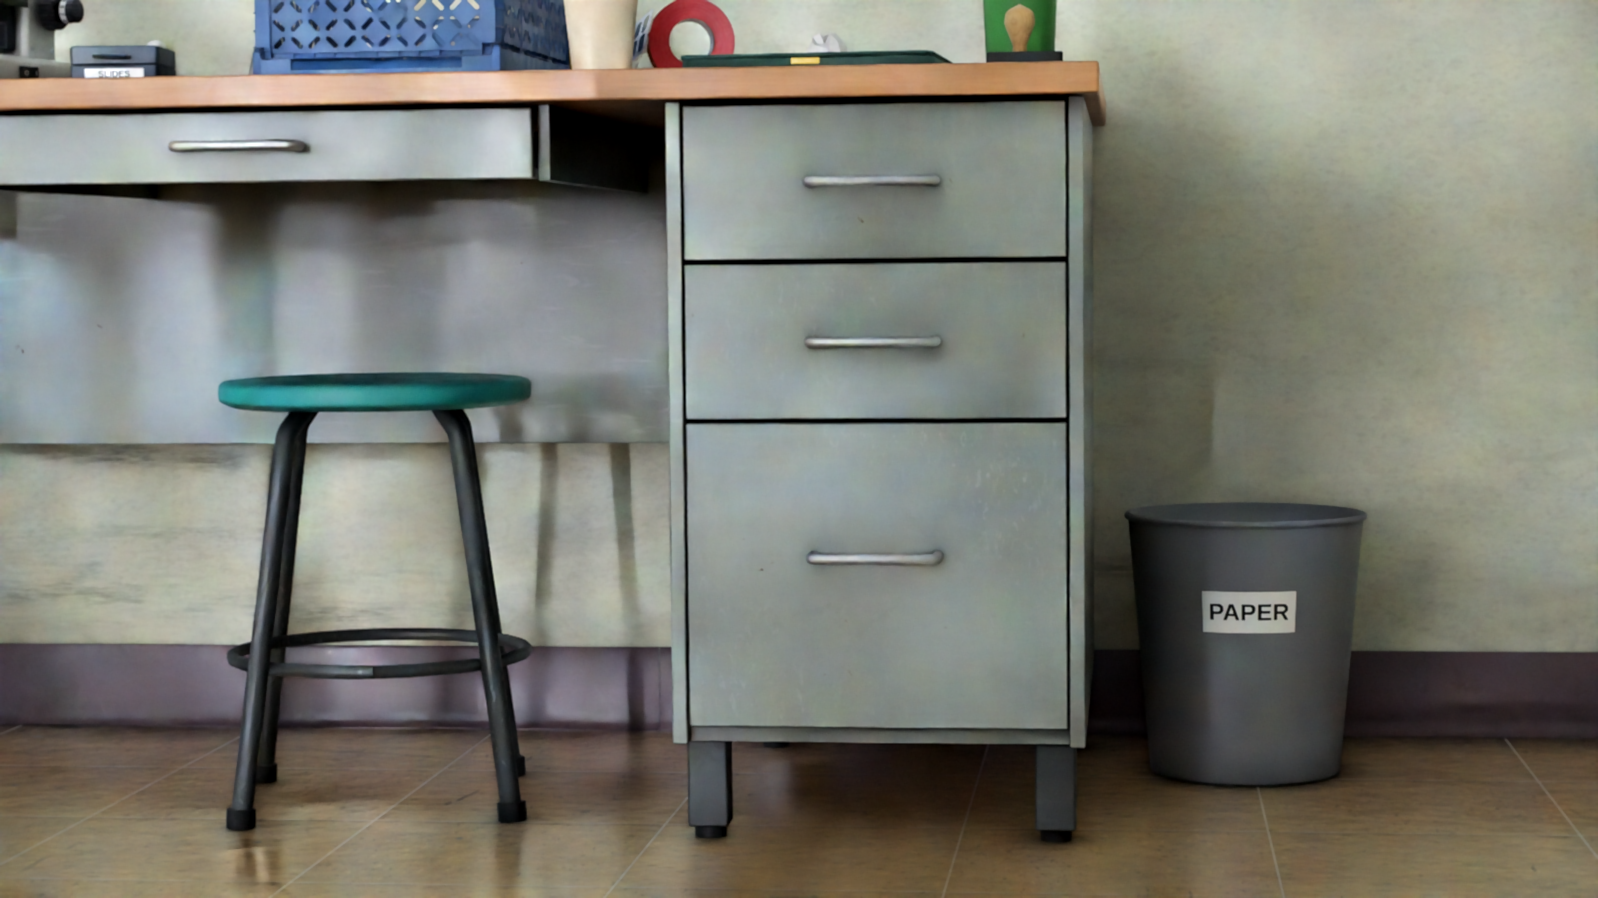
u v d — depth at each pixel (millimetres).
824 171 2852
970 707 2870
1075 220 2828
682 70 2830
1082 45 3523
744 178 2861
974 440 2852
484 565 3051
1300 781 3209
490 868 2805
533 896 2679
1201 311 3528
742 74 2824
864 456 2865
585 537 3630
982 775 3288
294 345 3548
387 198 3523
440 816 3073
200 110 2960
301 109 2959
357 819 3060
